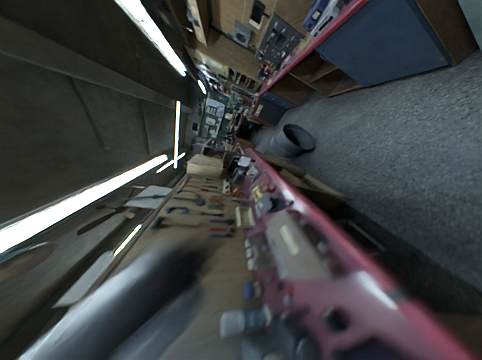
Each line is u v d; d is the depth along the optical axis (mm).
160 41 1236
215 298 442
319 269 255
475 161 517
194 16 1251
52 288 1622
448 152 584
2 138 864
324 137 1325
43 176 1148
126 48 1490
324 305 277
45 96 991
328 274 237
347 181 962
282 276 394
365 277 232
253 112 2456
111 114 1593
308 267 278
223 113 4324
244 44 1596
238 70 1943
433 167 610
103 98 1429
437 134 632
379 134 867
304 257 295
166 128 3205
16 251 375
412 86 785
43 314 1526
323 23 670
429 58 643
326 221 337
